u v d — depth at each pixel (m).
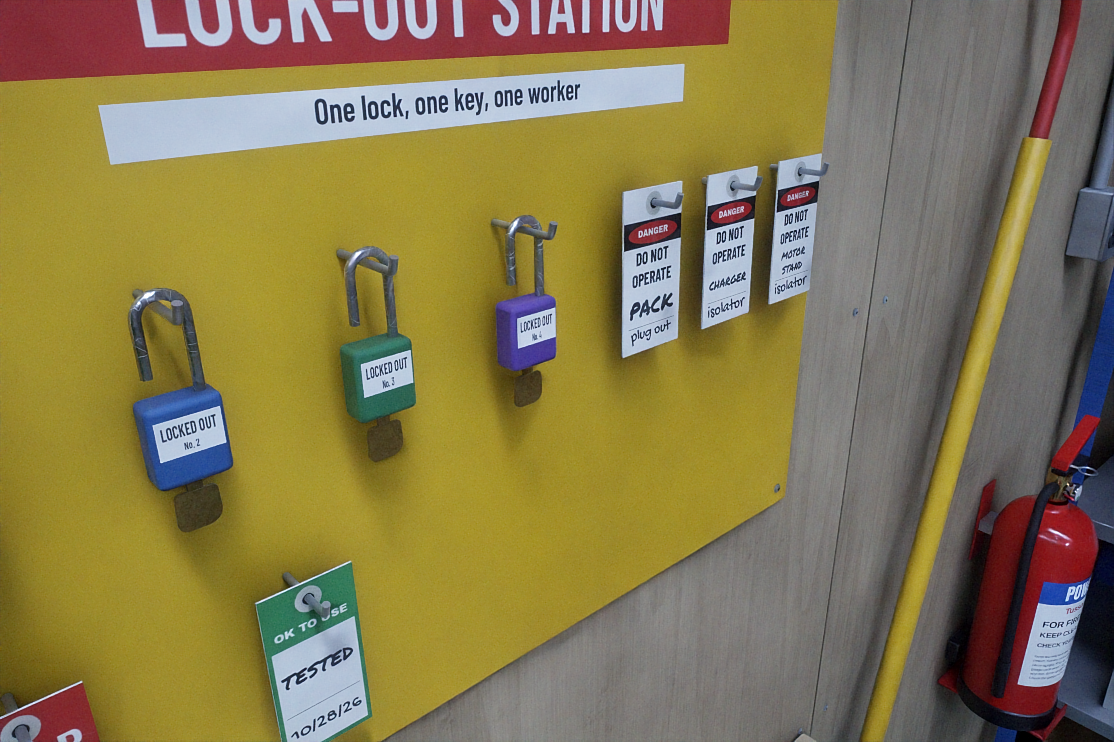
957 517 1.345
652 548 0.779
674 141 0.642
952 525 1.340
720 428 0.797
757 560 0.945
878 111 0.845
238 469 0.480
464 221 0.535
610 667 0.811
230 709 0.523
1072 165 1.240
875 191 0.886
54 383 0.404
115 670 0.466
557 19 0.538
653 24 0.593
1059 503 1.307
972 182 1.034
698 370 0.747
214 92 0.414
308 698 0.522
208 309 0.443
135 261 0.412
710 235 0.656
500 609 0.663
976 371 1.069
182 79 0.403
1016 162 1.020
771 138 0.721
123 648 0.465
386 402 0.486
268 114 0.434
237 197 0.436
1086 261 1.407
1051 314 1.366
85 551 0.436
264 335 0.468
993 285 1.044
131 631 0.465
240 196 0.437
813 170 0.702
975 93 0.972
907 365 1.060
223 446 0.427
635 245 0.603
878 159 0.871
